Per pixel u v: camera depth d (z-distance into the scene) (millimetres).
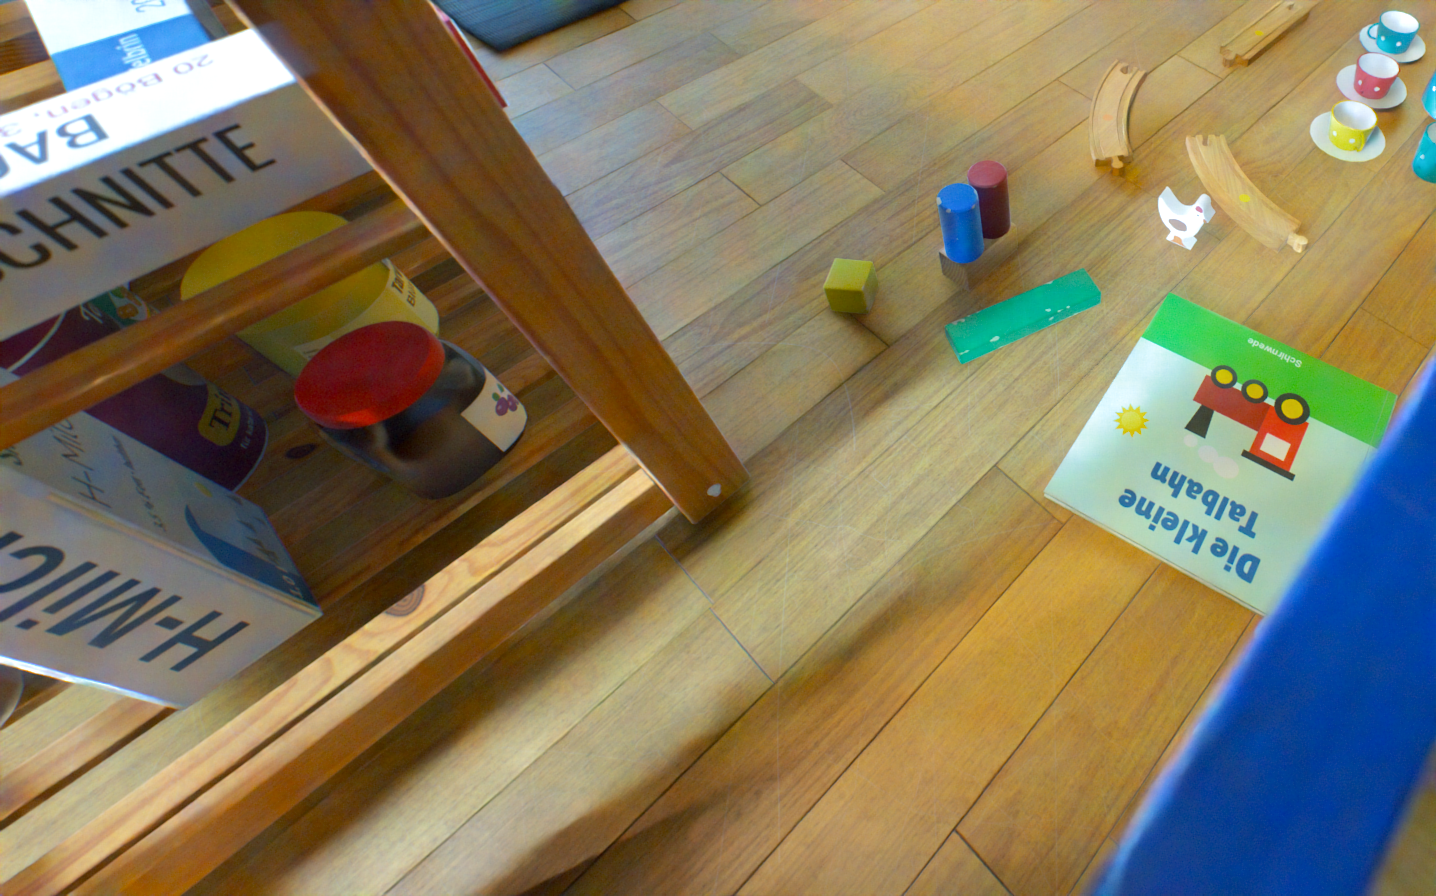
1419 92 937
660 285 685
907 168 798
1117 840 456
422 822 441
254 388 520
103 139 264
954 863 444
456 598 448
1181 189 805
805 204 757
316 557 525
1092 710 498
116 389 285
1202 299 715
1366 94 913
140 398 425
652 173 770
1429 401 113
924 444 606
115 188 266
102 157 260
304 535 469
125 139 265
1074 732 489
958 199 639
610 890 427
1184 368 656
